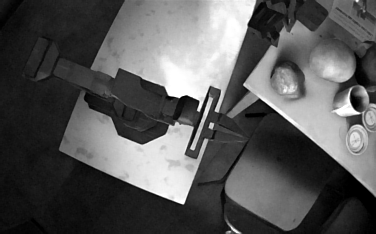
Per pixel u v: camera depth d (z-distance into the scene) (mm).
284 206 941
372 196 1361
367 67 623
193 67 866
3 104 1466
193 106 436
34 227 1260
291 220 931
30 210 1362
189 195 1385
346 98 625
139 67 867
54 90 1476
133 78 532
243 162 969
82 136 833
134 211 1371
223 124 509
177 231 1353
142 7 902
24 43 1530
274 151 974
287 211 937
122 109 686
